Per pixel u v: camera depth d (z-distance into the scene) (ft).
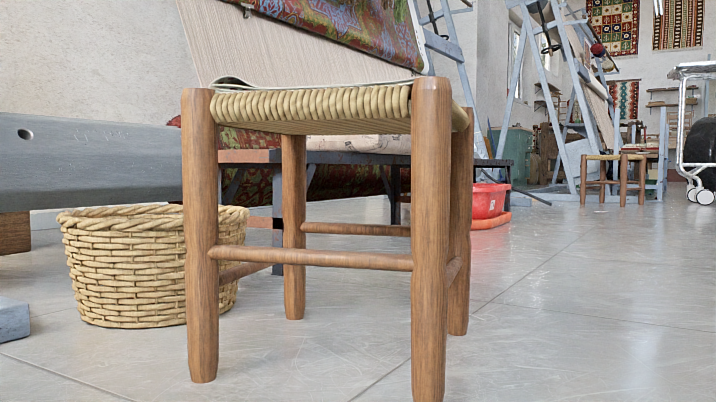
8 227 4.776
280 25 6.085
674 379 2.023
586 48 15.613
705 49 31.182
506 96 24.237
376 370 2.103
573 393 1.895
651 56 32.619
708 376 2.053
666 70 32.254
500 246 5.398
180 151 4.406
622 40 33.349
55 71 6.774
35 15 6.540
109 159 3.849
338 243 5.573
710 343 2.438
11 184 3.319
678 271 4.128
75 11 6.967
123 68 7.597
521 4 12.923
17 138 3.348
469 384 1.970
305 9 6.286
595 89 15.238
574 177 12.618
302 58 6.261
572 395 1.878
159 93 8.137
